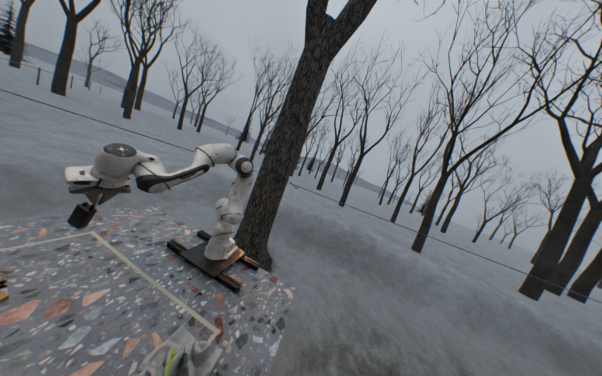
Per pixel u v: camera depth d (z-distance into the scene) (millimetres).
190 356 414
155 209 1178
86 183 439
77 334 418
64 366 359
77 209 533
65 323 429
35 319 412
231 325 601
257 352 545
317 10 1459
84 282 545
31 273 506
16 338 369
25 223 665
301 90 1569
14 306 419
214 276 751
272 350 568
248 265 960
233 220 795
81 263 602
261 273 951
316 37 1508
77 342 404
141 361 418
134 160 475
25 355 351
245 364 499
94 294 523
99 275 587
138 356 425
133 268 669
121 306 522
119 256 697
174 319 547
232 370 473
